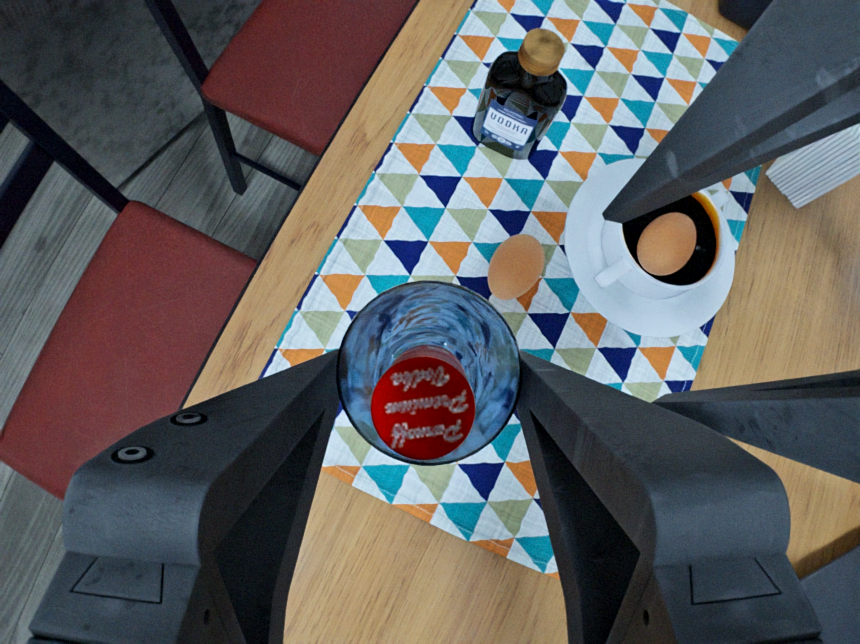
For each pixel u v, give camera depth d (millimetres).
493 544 471
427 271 509
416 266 509
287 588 106
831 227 563
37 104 862
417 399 82
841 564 459
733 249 520
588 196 519
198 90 850
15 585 1069
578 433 98
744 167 109
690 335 522
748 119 87
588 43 571
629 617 77
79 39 837
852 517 506
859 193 577
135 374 735
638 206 113
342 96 838
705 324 526
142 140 1167
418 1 564
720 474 74
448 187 525
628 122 558
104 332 741
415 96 541
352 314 495
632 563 102
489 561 469
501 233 522
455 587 462
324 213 511
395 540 465
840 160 479
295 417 108
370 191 517
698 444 84
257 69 833
